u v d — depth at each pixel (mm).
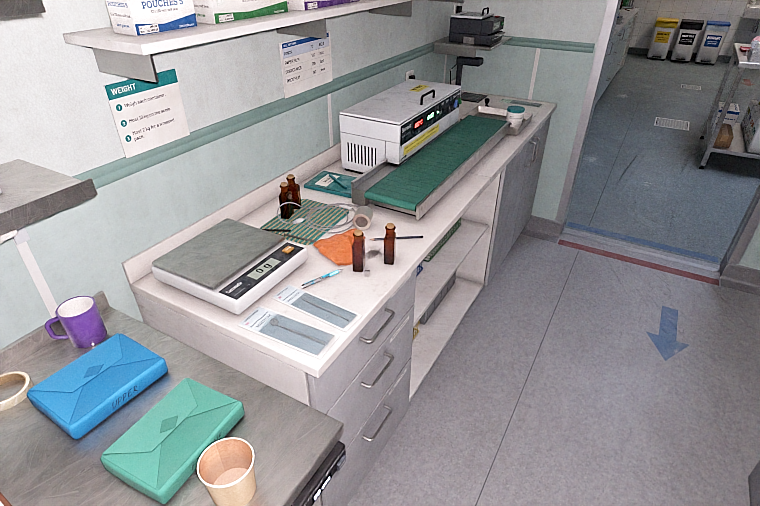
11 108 985
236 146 1566
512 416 2028
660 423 2001
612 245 3161
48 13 996
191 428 877
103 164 1189
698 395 2124
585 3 2536
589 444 1916
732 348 2369
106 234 1249
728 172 4166
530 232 3302
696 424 1997
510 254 3071
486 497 1733
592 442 1924
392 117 1807
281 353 1121
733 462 1852
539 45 2737
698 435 1953
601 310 2610
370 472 1813
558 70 2758
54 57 1028
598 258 3036
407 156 1898
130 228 1306
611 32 2578
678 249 3125
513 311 2600
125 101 1188
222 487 737
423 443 1918
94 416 913
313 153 1950
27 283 1110
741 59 3801
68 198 877
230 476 831
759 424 1998
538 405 2076
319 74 1831
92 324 1087
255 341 1154
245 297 1216
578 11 2569
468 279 2642
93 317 1085
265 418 943
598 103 5913
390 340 1500
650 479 1793
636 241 3207
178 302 1274
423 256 1492
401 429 1972
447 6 2669
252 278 1272
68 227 1157
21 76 985
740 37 7664
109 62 1081
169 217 1410
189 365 1060
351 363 1283
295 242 1528
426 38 2553
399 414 1819
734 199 3732
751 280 2787
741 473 1814
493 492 1749
